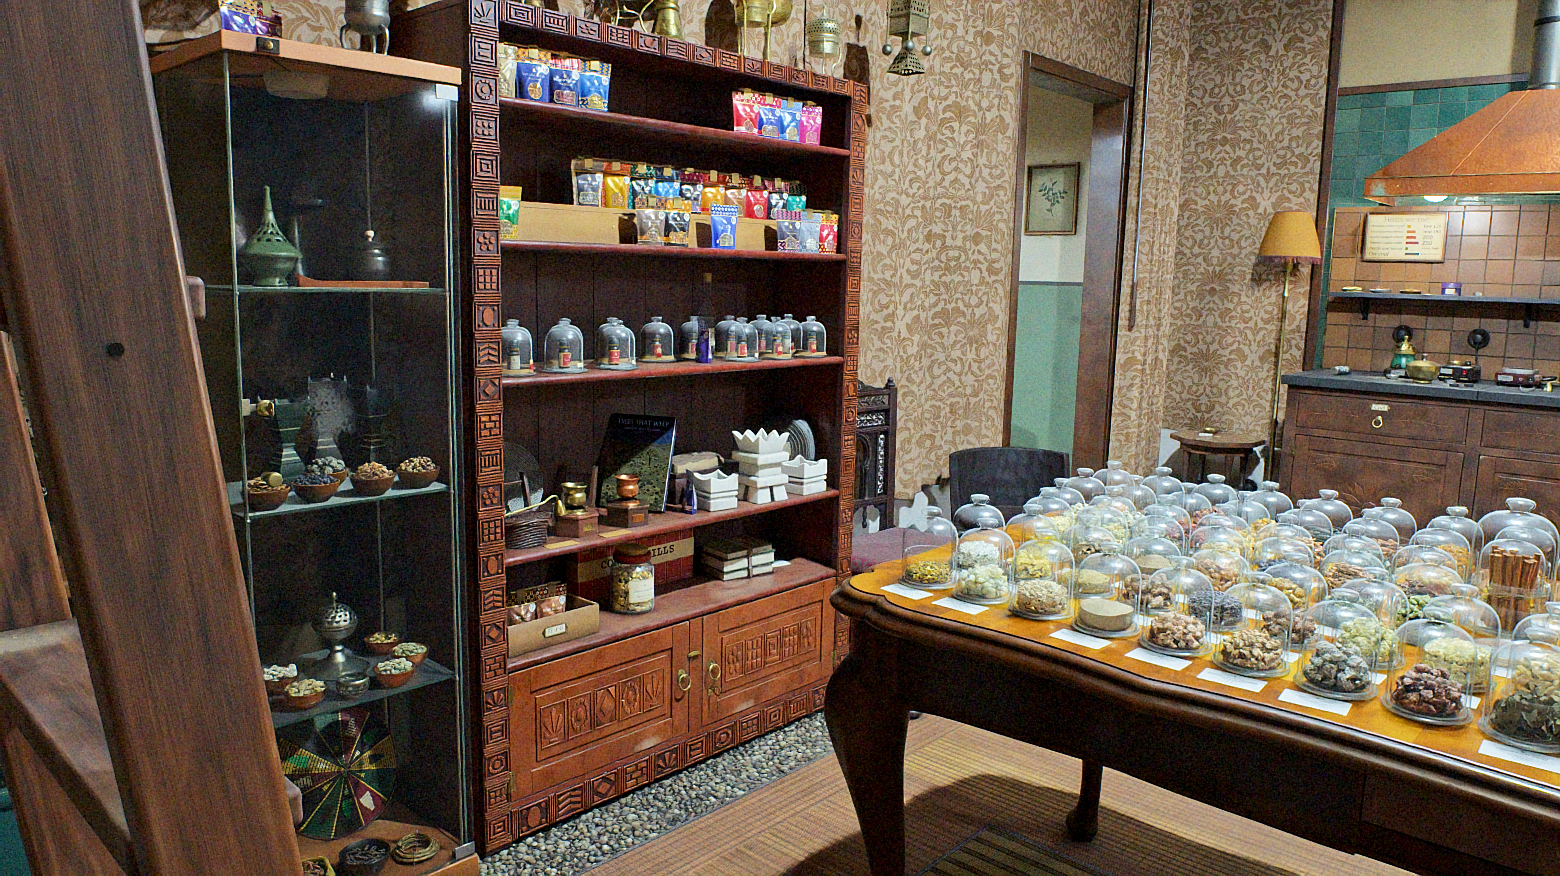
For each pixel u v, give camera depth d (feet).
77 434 1.291
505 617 7.311
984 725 5.119
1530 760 3.561
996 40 12.490
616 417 9.031
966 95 12.305
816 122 9.250
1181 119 16.157
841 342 9.696
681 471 9.132
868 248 11.305
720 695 9.044
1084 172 18.044
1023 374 19.222
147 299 1.332
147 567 1.368
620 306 9.000
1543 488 12.480
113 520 1.332
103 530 1.325
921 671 5.338
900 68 9.921
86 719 1.857
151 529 1.367
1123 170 15.697
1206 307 16.828
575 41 7.695
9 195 1.209
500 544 7.195
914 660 5.361
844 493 9.931
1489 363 14.164
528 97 7.105
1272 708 4.025
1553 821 3.307
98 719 1.859
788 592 9.516
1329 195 15.403
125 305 1.314
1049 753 9.231
